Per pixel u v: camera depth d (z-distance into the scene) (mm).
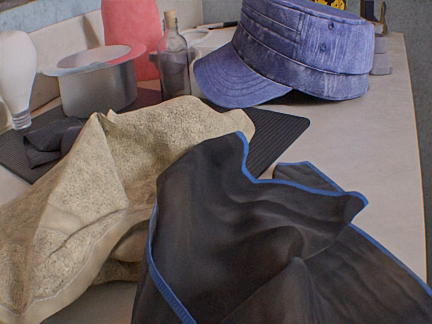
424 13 794
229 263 240
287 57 444
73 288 198
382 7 766
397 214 274
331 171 336
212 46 786
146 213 245
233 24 963
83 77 469
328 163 348
